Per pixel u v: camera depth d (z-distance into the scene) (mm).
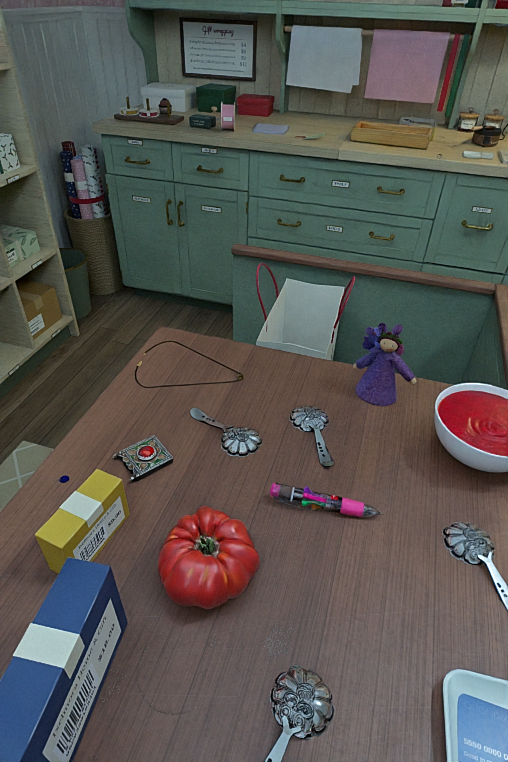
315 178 2045
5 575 514
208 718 418
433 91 2085
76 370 2262
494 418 639
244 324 1256
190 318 2633
